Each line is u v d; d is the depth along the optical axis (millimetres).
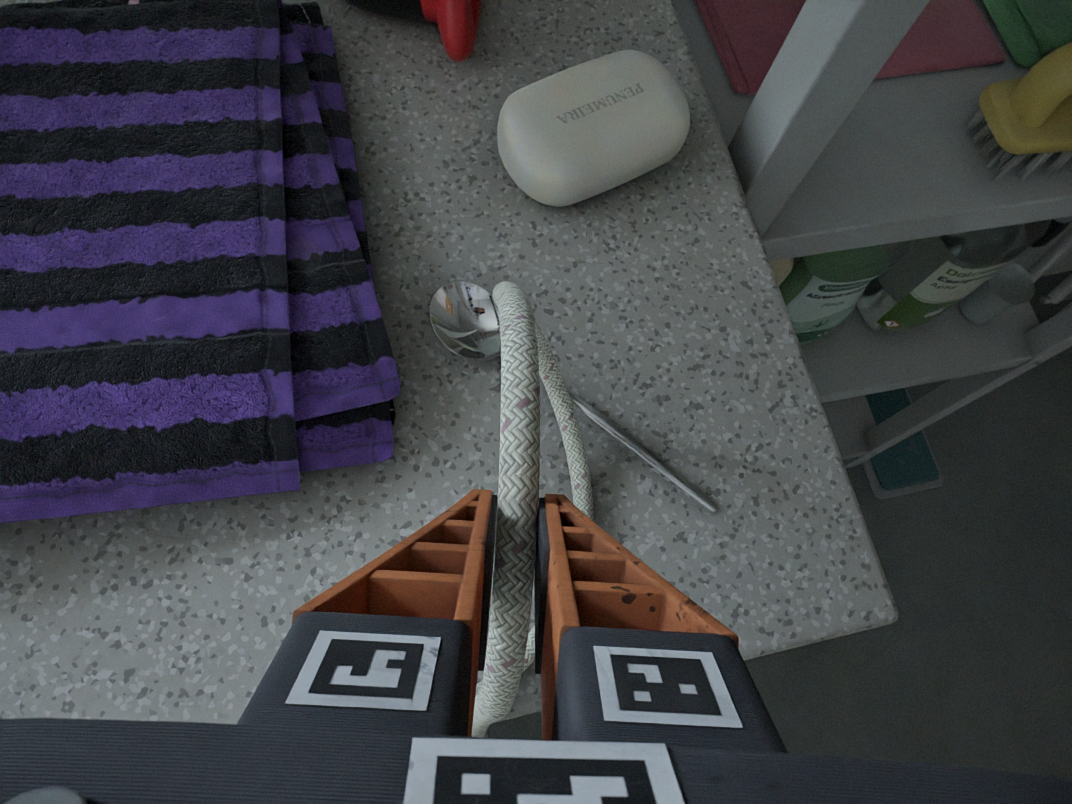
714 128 389
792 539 318
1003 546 1294
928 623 1234
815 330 814
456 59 365
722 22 515
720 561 311
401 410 318
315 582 291
